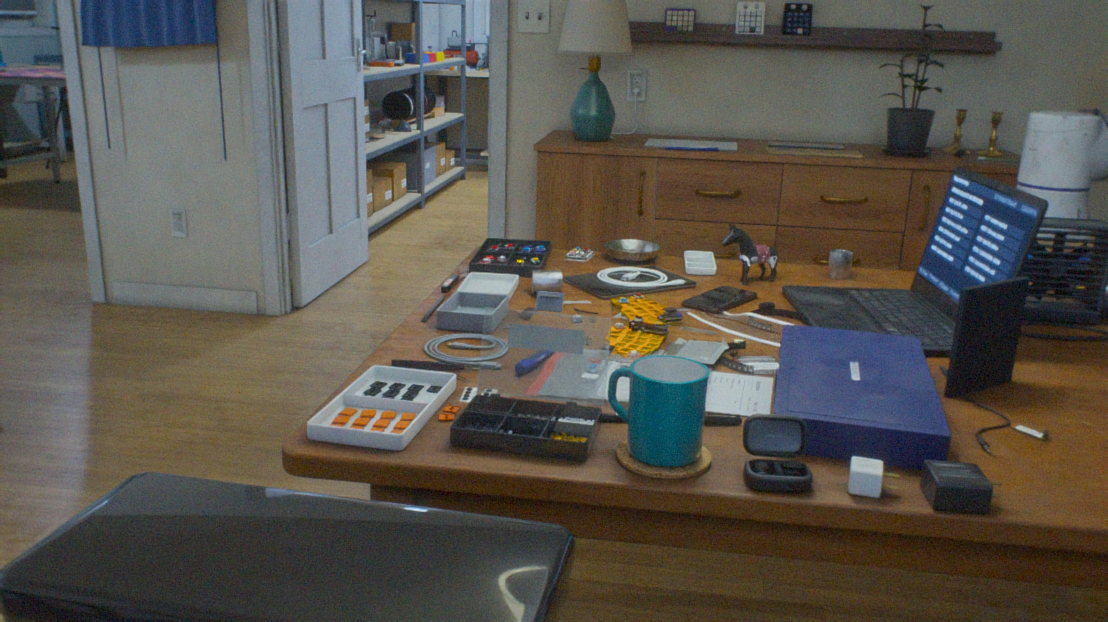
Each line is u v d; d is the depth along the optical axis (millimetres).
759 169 3049
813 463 1011
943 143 3369
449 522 810
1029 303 1546
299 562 745
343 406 1111
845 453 1019
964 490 908
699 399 964
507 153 3604
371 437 1012
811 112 3404
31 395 3053
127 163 3839
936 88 3097
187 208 3858
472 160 8106
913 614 2043
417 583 722
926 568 1001
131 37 3582
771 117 3428
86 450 2686
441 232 5526
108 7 3568
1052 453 1053
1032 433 1096
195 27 3551
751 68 3390
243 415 2949
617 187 3131
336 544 771
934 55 3291
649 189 3118
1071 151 2230
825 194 3039
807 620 2012
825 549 1011
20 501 2400
